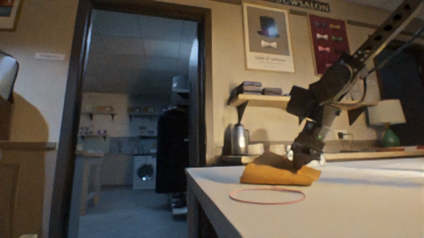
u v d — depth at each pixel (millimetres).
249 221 220
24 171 1291
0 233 1180
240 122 1694
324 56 2095
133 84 5097
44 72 1439
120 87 5299
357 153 1366
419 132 2609
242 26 1932
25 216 1243
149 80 4849
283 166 502
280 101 1613
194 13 1835
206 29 1817
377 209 248
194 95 2068
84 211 2908
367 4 2420
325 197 322
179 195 3466
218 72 1772
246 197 339
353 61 436
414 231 173
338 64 444
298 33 2084
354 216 226
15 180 1264
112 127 5628
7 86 1100
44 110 1391
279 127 1807
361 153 1373
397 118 1781
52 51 1480
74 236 1791
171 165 2964
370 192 348
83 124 5465
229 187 442
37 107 1384
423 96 2570
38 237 1238
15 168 1277
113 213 3010
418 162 990
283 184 443
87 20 1615
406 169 694
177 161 2999
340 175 594
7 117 1073
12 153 1294
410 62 2729
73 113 1430
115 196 4244
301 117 498
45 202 1286
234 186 454
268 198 328
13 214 1223
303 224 207
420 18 2658
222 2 1934
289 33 2044
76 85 1472
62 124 1390
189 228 948
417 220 199
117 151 5533
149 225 2484
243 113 1634
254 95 1530
